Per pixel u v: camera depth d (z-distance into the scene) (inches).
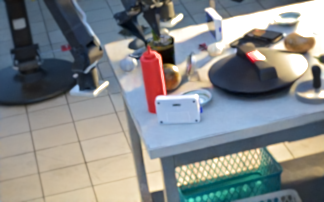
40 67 188.31
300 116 94.83
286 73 99.72
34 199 148.05
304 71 100.39
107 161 155.97
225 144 95.99
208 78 102.29
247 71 100.81
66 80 185.05
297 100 97.75
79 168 155.12
